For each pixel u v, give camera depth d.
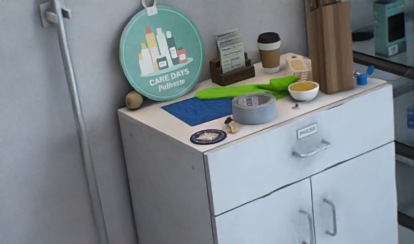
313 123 2.309
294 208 2.350
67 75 2.338
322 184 2.385
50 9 2.308
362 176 2.464
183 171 2.267
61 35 2.303
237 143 2.188
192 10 2.559
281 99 2.416
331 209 2.429
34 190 2.422
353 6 2.884
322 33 2.345
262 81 2.560
